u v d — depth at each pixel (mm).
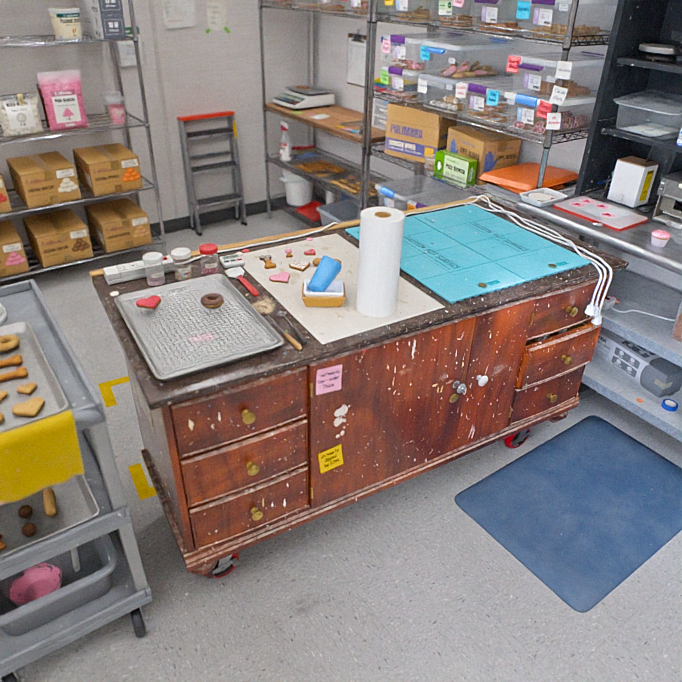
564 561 1988
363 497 1933
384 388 1718
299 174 4080
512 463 2393
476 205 2440
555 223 2286
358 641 1756
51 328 1610
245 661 1696
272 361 1466
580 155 2792
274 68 4237
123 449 2426
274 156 4423
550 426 2606
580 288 1983
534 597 1891
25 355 1496
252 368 1439
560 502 2211
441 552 2033
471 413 2006
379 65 3755
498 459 2425
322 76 4289
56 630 1588
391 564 1989
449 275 1873
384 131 3540
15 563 1364
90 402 1346
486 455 2444
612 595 1899
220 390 1446
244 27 3978
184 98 3967
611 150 2479
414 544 2060
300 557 2005
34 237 3446
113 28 3109
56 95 3154
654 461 2403
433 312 1689
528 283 1857
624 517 2153
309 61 4363
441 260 1967
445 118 3051
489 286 1815
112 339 3124
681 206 2345
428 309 1702
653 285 2575
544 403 2205
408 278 1868
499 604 1868
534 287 1835
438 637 1771
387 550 2036
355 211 4262
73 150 3621
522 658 1719
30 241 3662
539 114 2391
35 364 1464
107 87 3660
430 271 1894
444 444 2015
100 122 3731
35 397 1336
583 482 2299
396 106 3149
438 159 2938
